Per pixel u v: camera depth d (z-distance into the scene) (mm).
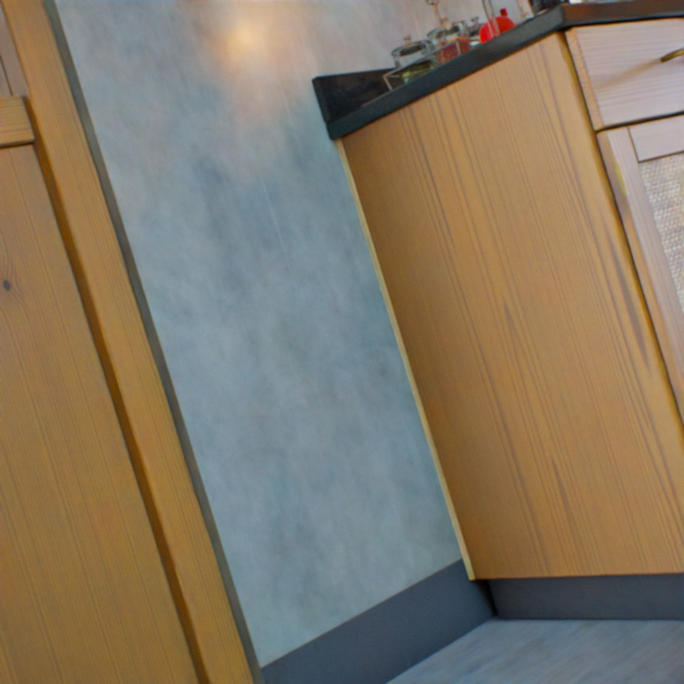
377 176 1935
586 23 1624
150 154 1746
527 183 1712
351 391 1910
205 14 1862
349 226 1974
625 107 1651
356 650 1819
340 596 1818
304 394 1847
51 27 1707
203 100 1828
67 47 1694
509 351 1813
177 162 1774
